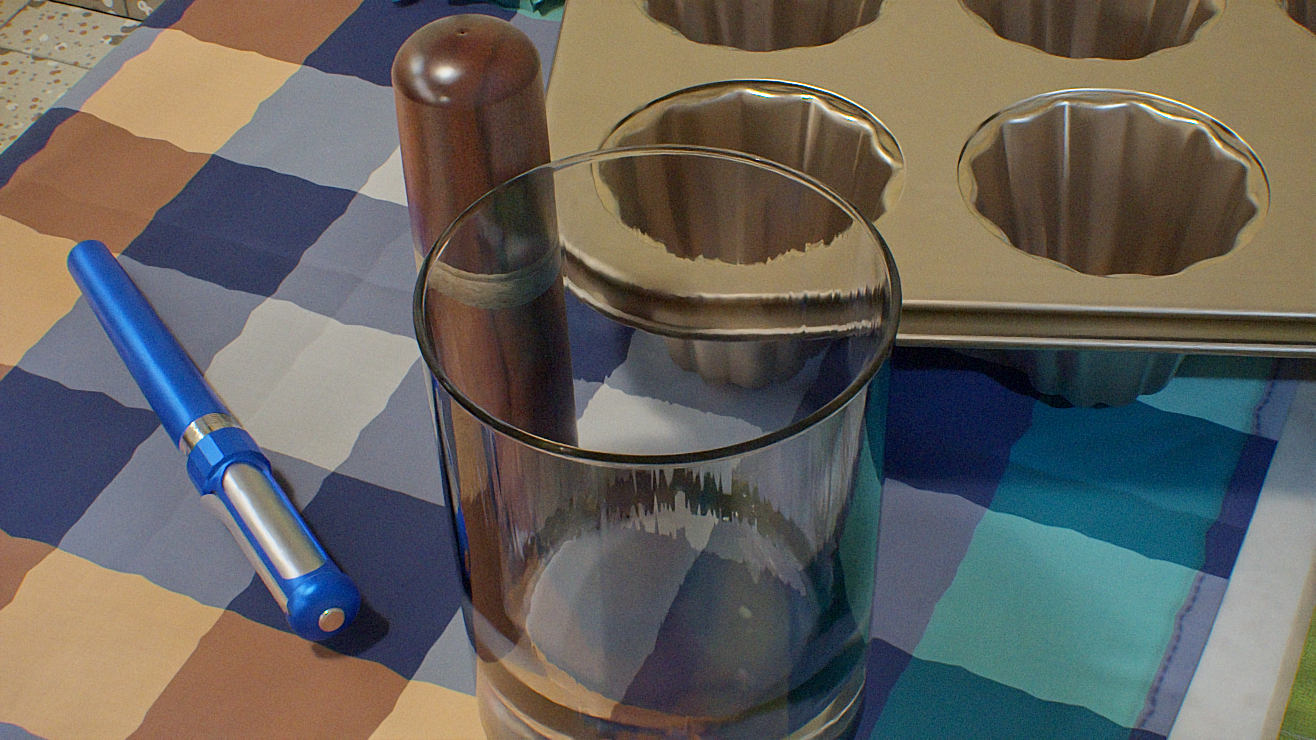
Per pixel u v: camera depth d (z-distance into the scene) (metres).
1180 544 0.438
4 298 0.505
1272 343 0.414
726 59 0.478
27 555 0.443
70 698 0.414
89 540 0.446
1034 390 0.473
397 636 0.425
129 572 0.439
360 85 0.566
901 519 0.445
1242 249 0.423
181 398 0.456
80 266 0.496
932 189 0.441
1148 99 0.464
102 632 0.427
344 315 0.497
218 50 0.580
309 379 0.481
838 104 0.466
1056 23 0.533
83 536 0.447
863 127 0.461
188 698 0.414
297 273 0.508
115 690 0.415
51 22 1.950
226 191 0.533
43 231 0.523
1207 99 0.462
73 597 0.434
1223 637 0.420
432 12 0.590
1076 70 0.471
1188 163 0.463
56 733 0.407
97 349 0.490
